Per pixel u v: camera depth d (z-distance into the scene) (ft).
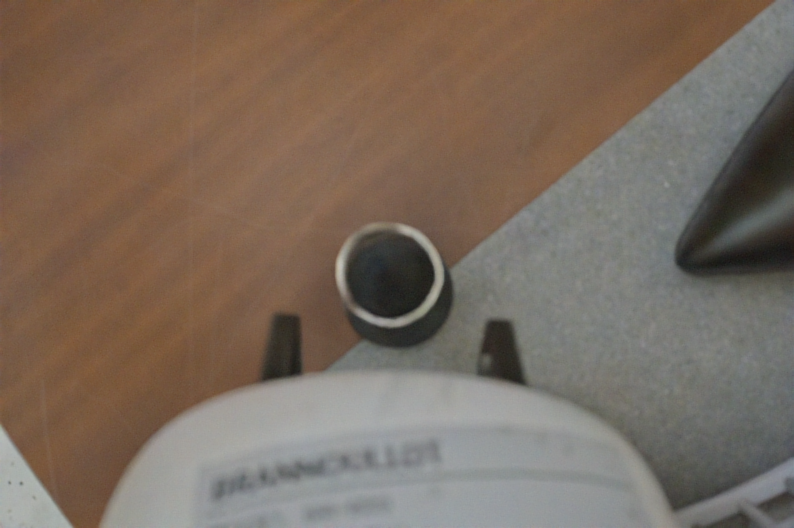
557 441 0.215
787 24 0.495
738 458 0.468
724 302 0.477
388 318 0.394
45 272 0.480
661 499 0.232
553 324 0.475
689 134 0.487
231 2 0.497
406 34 0.495
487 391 0.231
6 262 0.481
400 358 0.473
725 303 0.477
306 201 0.485
